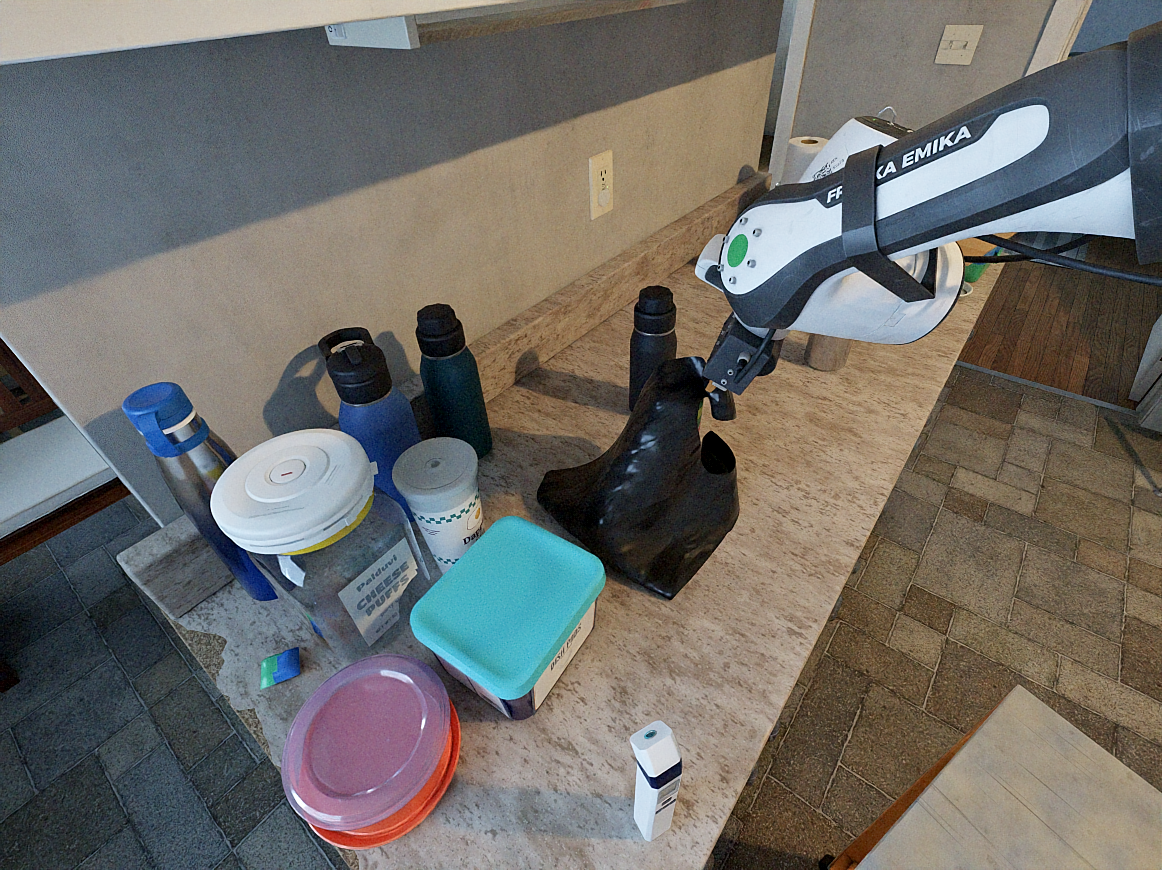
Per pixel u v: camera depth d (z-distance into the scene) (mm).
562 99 909
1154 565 1702
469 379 779
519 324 993
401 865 482
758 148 1562
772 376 1006
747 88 1380
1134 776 554
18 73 442
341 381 628
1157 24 218
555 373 1045
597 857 480
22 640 1685
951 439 2170
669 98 1140
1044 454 2084
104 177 506
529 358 1027
